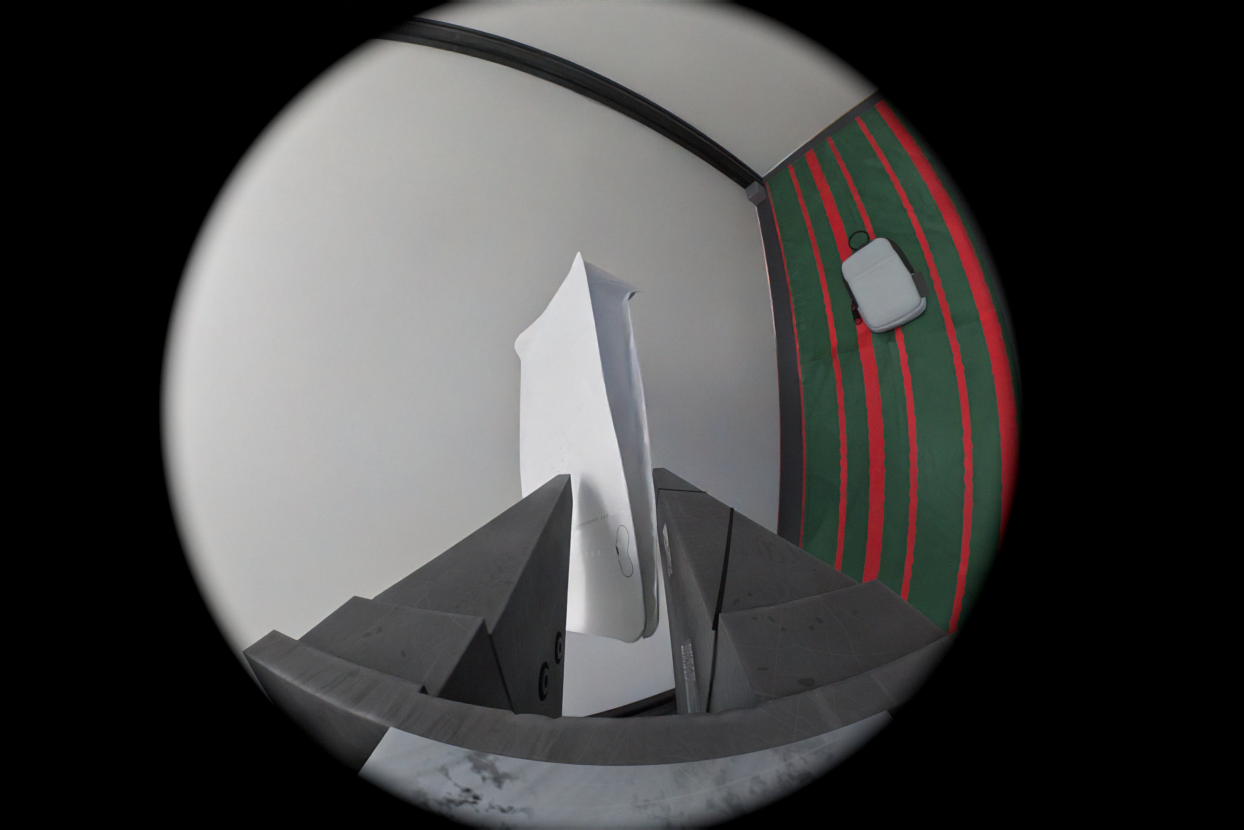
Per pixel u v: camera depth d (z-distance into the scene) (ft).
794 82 0.846
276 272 0.540
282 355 0.543
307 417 0.560
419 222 0.717
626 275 0.995
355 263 0.636
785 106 0.981
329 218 0.607
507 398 0.774
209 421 0.442
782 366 1.300
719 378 1.127
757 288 1.346
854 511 0.897
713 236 1.253
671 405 1.005
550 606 0.208
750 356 1.236
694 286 1.138
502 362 0.780
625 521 0.286
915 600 0.615
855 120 0.854
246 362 0.498
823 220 1.098
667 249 1.103
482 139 0.824
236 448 0.471
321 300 0.594
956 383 0.619
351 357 0.619
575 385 0.419
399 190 0.697
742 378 1.191
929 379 0.705
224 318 0.471
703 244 1.209
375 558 0.588
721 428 1.098
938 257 0.653
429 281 0.718
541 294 0.851
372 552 0.587
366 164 0.654
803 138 1.120
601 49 0.877
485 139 0.829
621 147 1.093
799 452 1.164
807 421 1.146
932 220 0.650
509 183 0.849
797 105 0.954
